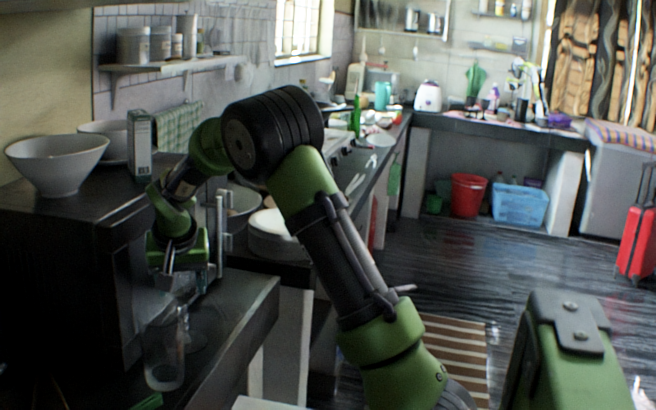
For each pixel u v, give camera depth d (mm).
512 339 2747
